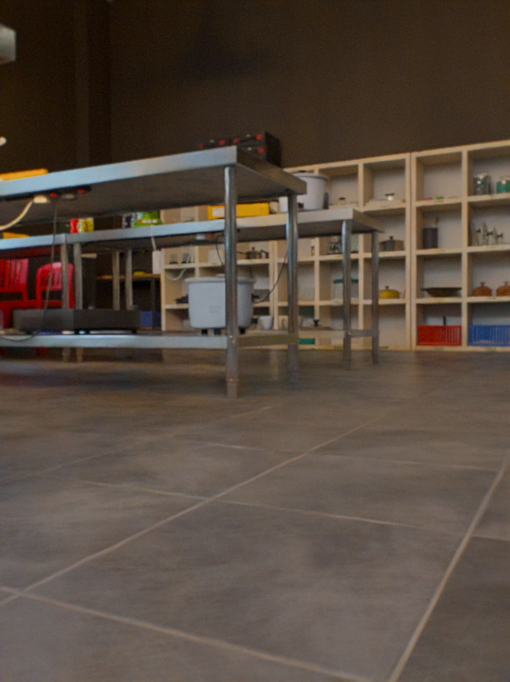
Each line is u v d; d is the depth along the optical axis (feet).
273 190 8.300
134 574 2.054
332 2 19.093
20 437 4.553
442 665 1.496
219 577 2.024
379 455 3.835
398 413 5.562
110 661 1.527
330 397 6.773
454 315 17.767
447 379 8.706
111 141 23.008
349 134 18.994
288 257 8.239
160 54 21.930
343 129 19.072
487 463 3.595
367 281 18.228
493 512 2.680
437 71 17.787
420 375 9.377
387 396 6.816
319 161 19.449
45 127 20.909
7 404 6.430
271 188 8.174
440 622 1.709
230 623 1.714
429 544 2.305
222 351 17.630
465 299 16.619
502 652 1.552
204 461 3.713
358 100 18.835
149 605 1.828
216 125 21.029
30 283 20.318
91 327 8.122
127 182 7.749
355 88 18.863
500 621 1.712
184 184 7.891
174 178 7.557
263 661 1.521
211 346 6.888
